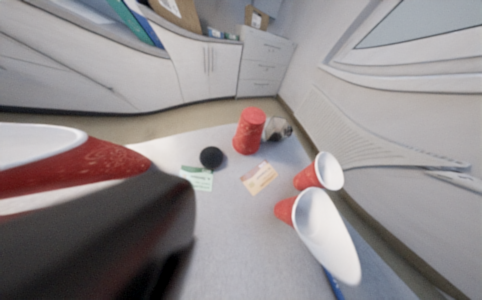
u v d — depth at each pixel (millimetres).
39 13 612
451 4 590
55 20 619
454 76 506
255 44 906
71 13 605
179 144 244
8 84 777
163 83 872
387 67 656
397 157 573
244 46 899
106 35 633
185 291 121
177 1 645
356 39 727
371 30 698
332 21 763
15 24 634
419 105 556
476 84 492
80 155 114
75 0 747
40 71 735
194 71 939
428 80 526
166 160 210
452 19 584
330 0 783
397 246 768
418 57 601
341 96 775
